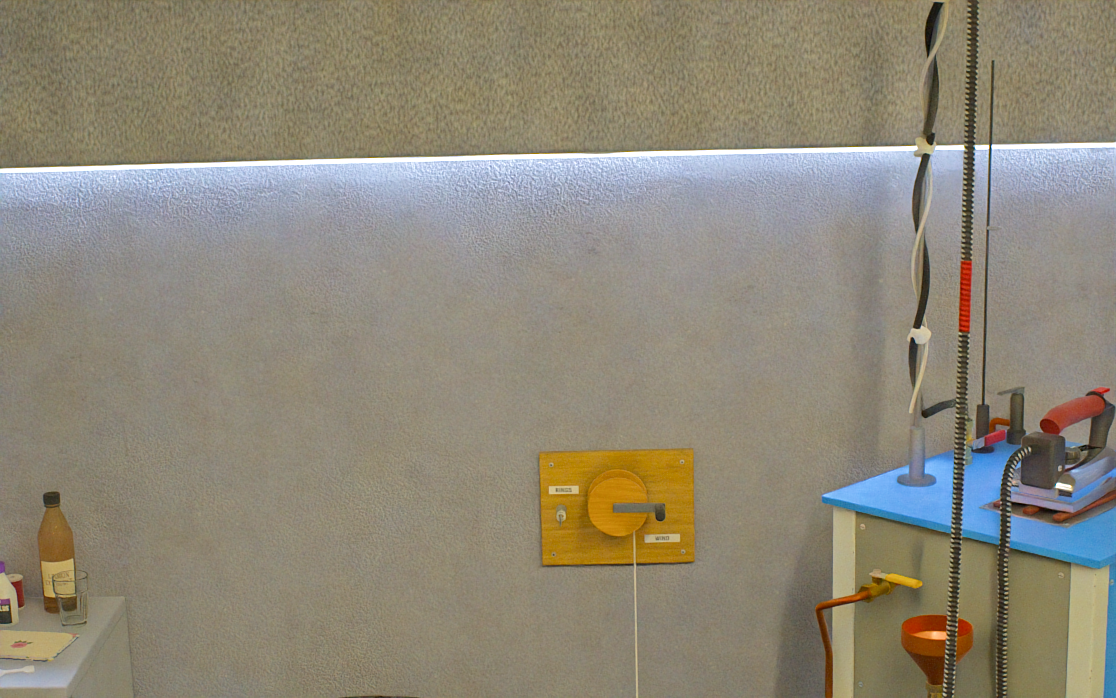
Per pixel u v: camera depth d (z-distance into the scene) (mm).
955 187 3351
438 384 3430
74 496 3478
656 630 3528
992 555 2844
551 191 3356
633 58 3256
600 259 3381
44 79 3267
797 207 3360
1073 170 3344
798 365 3420
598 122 3272
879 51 3251
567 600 3516
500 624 3526
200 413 3444
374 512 3482
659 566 3501
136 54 3253
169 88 3269
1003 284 3388
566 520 3467
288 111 3272
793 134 3277
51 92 3271
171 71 3264
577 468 3446
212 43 3247
